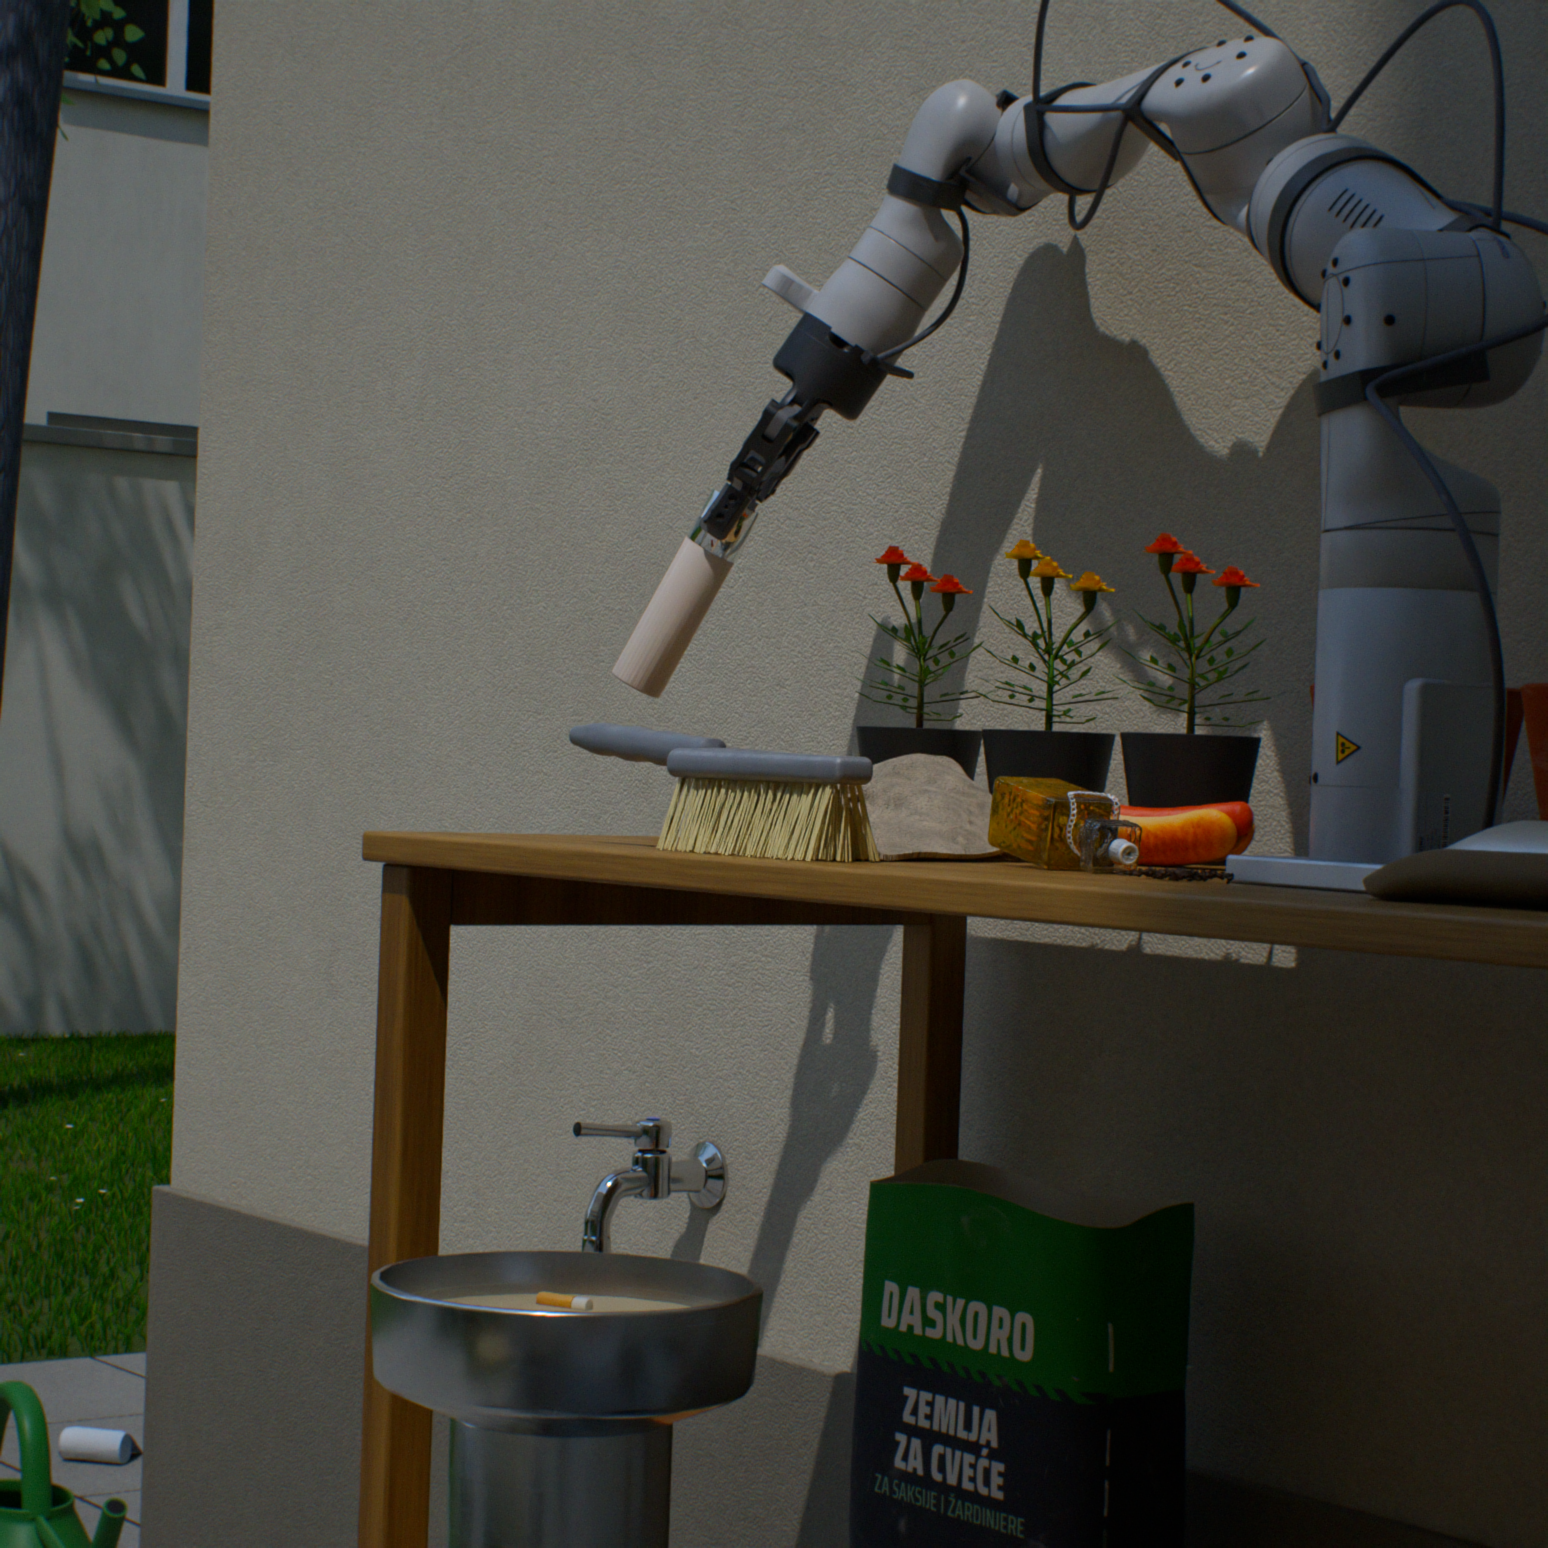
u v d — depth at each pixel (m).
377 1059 2.157
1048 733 2.168
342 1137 3.219
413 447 3.148
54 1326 5.012
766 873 1.812
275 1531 3.272
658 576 2.820
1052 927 2.412
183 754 9.958
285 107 3.367
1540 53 2.073
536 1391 1.390
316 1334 3.218
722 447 2.752
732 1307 1.430
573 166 2.942
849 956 2.599
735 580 2.732
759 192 2.721
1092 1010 2.375
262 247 3.398
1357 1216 2.168
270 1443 3.285
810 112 2.669
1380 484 1.683
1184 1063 2.299
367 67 3.237
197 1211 3.421
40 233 7.794
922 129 2.351
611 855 1.932
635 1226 2.821
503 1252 1.551
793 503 2.673
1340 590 1.702
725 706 2.739
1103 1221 2.221
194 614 3.495
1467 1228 2.094
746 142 2.737
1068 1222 2.091
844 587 2.617
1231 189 2.087
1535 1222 2.051
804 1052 2.641
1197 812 1.968
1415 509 1.680
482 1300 1.524
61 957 9.733
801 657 2.659
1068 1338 2.090
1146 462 2.346
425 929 2.142
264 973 3.352
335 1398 3.186
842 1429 2.566
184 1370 3.434
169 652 9.921
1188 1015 2.298
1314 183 1.866
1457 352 1.673
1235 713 2.269
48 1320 5.012
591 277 2.914
